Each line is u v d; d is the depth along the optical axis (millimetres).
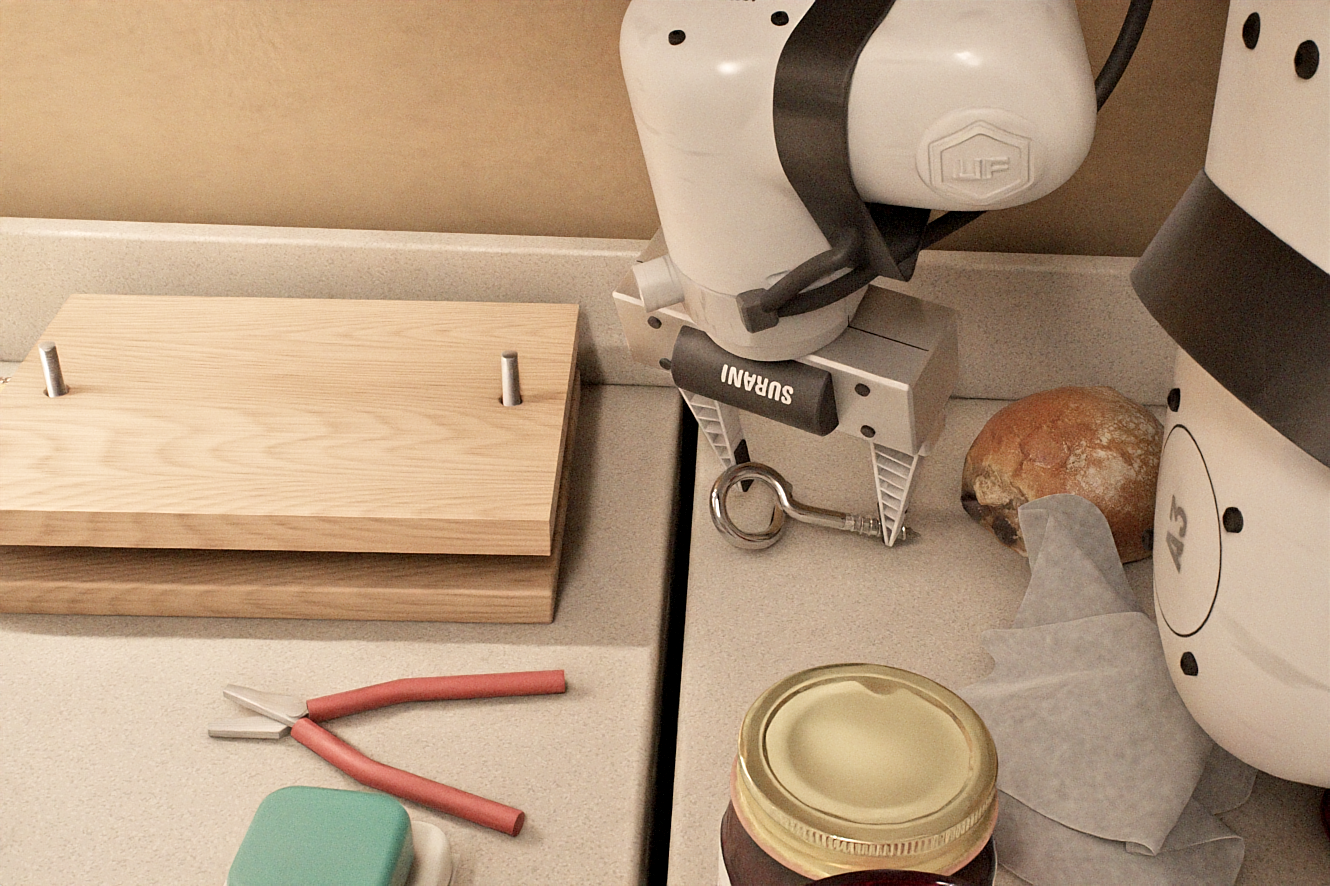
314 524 657
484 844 580
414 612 682
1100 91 557
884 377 595
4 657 661
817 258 535
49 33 801
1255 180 259
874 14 492
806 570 721
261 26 794
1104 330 823
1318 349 240
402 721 633
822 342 606
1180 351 299
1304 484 253
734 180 525
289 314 799
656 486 776
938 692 462
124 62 807
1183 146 807
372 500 664
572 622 687
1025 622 679
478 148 824
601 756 619
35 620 682
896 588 711
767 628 686
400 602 679
